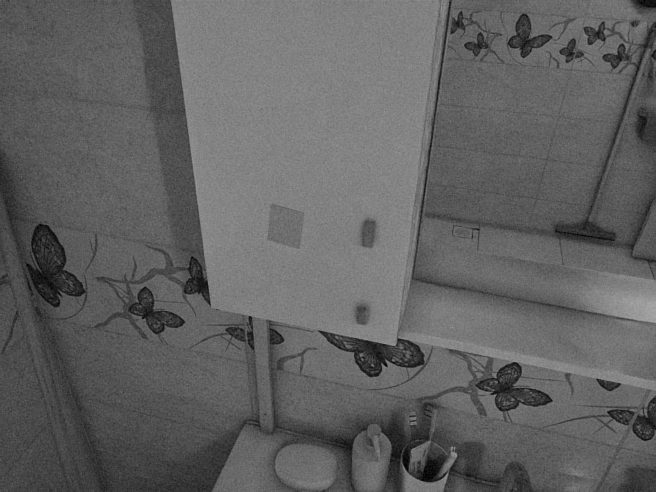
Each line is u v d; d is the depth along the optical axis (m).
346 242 0.656
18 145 0.917
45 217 0.994
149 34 0.743
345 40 0.527
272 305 0.747
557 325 0.748
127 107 0.817
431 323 0.747
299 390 1.063
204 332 1.047
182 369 1.129
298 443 1.119
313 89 0.563
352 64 0.538
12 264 0.980
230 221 0.687
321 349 0.985
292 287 0.719
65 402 1.284
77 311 1.120
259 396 1.077
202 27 0.559
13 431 1.132
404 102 0.544
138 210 0.923
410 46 0.513
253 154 0.625
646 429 0.879
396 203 0.608
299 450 1.060
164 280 0.999
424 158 0.638
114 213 0.942
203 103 0.607
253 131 0.609
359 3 0.505
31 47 0.806
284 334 0.990
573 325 0.748
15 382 1.114
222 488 1.034
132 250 0.979
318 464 1.035
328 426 1.100
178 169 0.853
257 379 1.050
